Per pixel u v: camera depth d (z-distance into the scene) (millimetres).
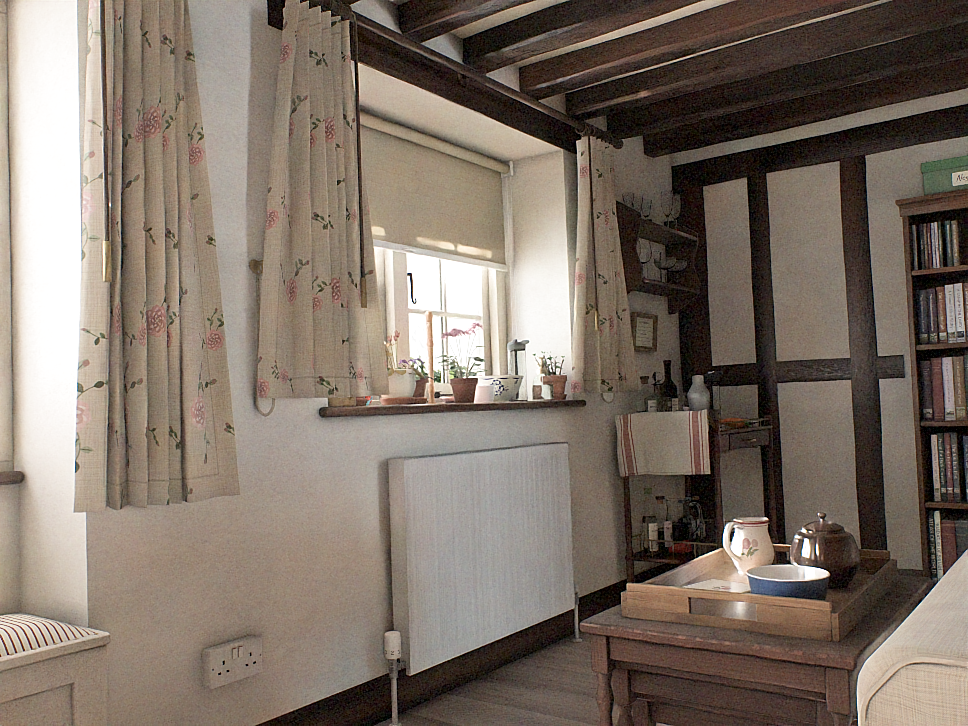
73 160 1842
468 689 2712
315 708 2261
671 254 4194
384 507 2521
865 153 3790
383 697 2466
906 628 949
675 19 2865
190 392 1833
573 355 3340
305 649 2252
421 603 2496
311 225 2225
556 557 3098
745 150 4114
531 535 2982
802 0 2623
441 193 3272
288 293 2205
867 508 3768
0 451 1957
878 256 3759
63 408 1855
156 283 1815
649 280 3666
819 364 3896
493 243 3526
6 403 1973
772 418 4017
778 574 1343
